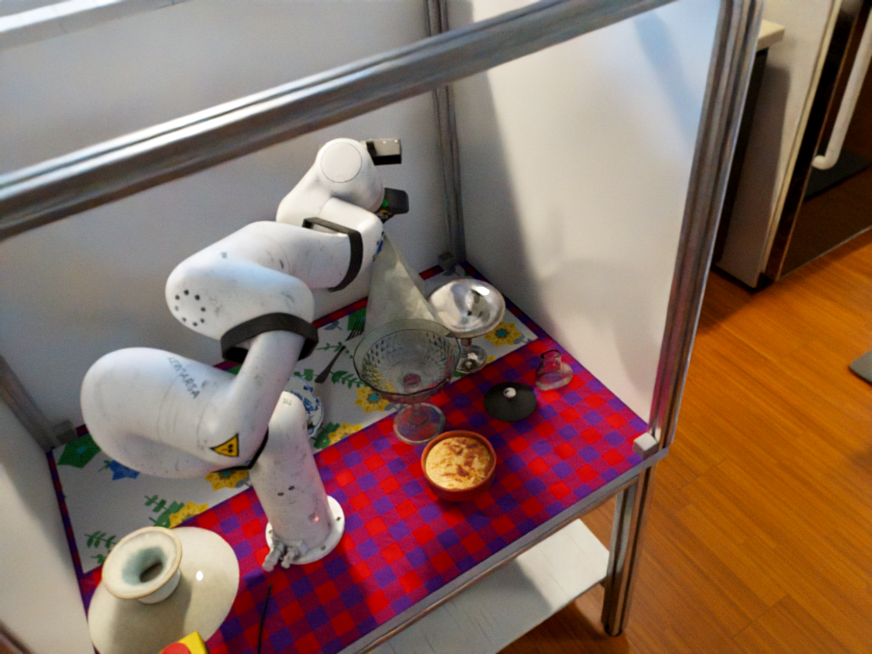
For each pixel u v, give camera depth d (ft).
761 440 6.858
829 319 7.929
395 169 4.739
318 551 3.733
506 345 4.743
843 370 7.391
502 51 1.996
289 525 3.569
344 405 4.487
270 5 3.751
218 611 3.541
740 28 2.448
